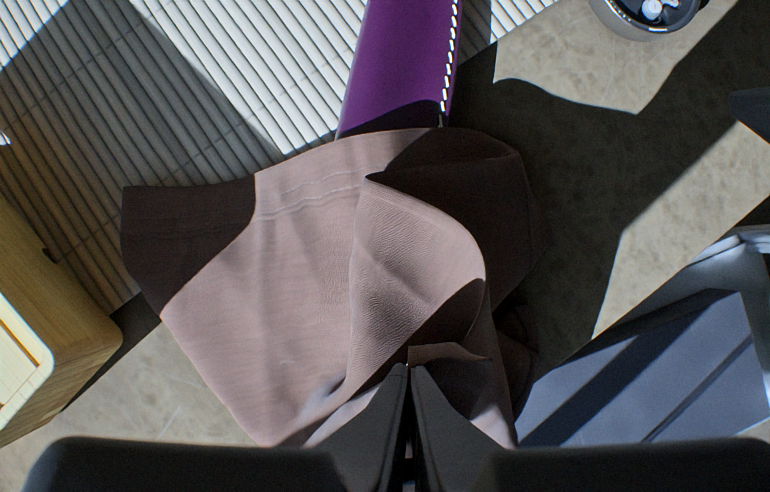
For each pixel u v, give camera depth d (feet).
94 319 0.737
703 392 2.903
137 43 0.790
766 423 3.755
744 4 0.827
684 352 2.901
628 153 0.820
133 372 0.798
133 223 0.744
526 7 0.806
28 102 0.785
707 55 0.824
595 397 2.886
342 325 0.712
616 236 0.818
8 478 0.791
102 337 0.720
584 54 0.818
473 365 0.545
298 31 0.797
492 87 0.814
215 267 0.732
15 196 0.784
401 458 0.385
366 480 0.235
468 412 0.582
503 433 0.676
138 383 0.798
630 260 0.819
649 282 0.820
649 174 0.820
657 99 0.821
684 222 0.822
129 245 0.741
